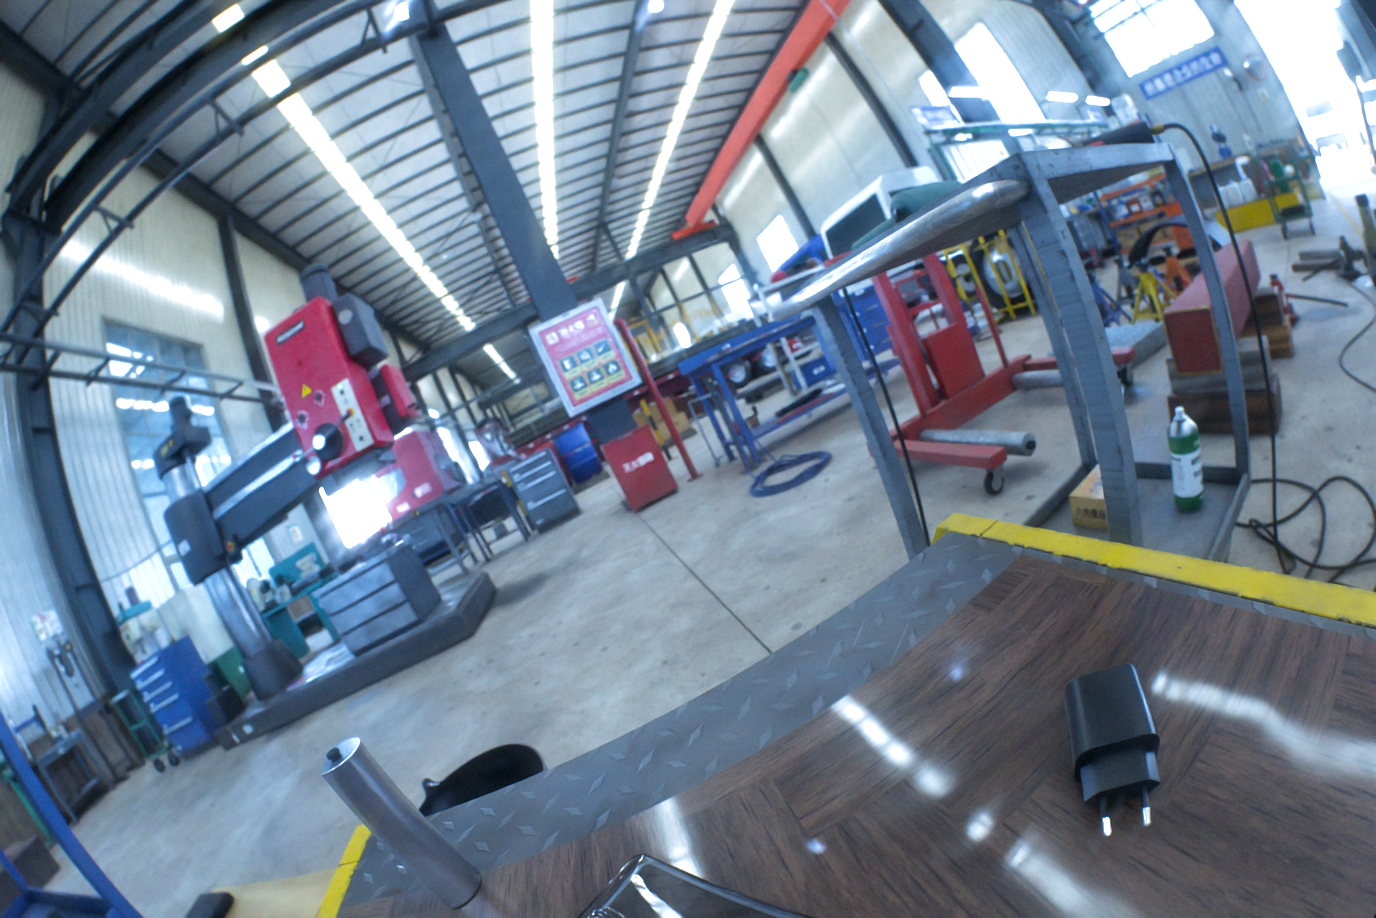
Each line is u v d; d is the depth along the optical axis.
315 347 2.414
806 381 5.532
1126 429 0.319
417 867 0.207
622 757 0.330
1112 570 0.238
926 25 4.905
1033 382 1.832
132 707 3.083
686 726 0.338
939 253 7.851
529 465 5.298
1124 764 0.115
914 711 0.244
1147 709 0.124
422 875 0.207
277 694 2.446
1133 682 0.139
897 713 0.250
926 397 1.998
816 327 4.210
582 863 0.233
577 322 3.802
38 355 2.618
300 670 2.980
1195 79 3.895
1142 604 0.196
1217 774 0.084
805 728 0.278
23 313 2.204
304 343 2.394
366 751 0.223
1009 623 0.262
